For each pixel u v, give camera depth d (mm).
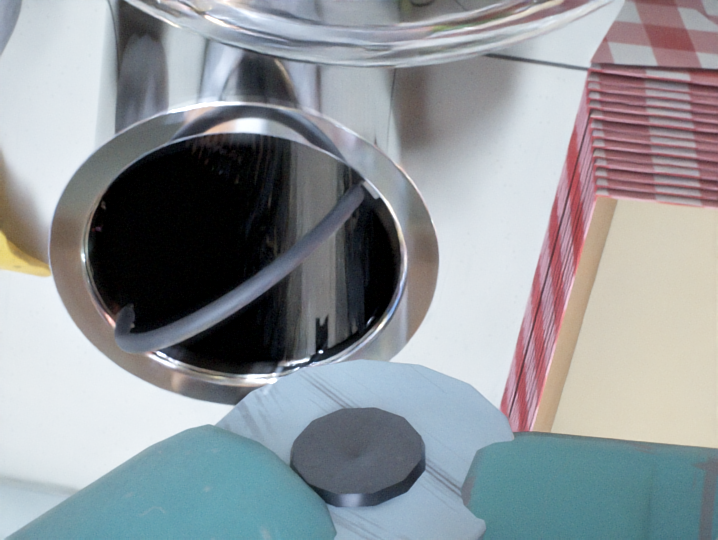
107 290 479
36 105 537
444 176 553
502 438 110
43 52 524
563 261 472
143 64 458
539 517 104
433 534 104
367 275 491
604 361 555
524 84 530
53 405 619
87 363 606
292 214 516
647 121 451
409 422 111
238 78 445
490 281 581
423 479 108
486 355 603
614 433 576
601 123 451
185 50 452
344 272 498
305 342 494
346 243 502
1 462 638
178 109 433
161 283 497
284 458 110
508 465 107
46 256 575
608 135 448
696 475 105
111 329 480
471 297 586
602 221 484
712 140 451
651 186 443
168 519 102
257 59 448
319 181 518
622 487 105
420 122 540
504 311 589
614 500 104
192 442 108
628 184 442
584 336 548
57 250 462
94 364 606
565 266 470
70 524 103
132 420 624
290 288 504
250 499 104
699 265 529
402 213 453
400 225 455
